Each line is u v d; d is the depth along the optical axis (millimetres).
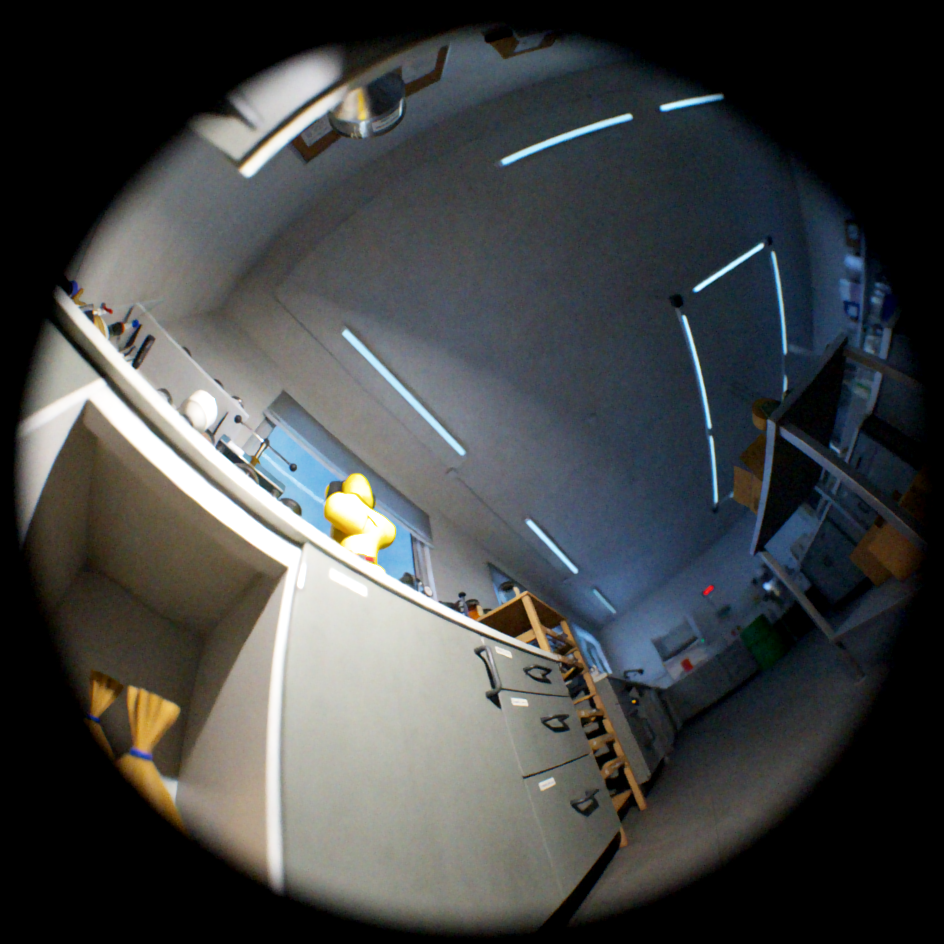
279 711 265
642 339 2677
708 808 437
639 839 466
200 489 364
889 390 717
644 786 971
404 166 1448
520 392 2774
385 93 330
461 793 341
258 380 1778
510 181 1657
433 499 3226
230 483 412
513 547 3905
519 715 655
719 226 1955
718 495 4583
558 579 4576
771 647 2941
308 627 390
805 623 2780
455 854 225
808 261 2185
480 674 671
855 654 602
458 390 2644
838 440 1502
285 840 125
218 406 1093
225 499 406
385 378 2393
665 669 4324
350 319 2093
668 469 3810
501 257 2053
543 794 456
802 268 2260
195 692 471
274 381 1963
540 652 1028
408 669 503
